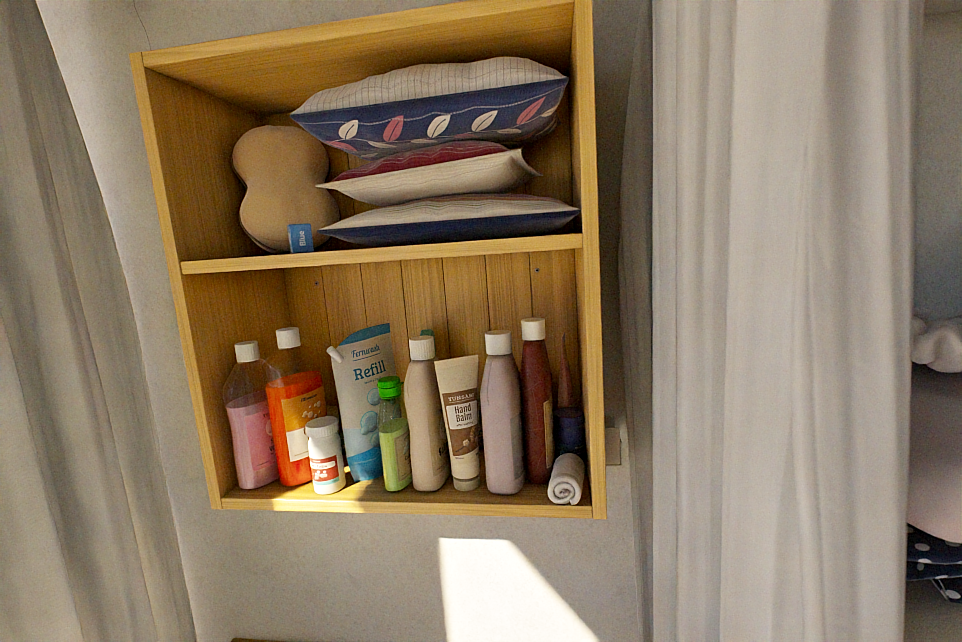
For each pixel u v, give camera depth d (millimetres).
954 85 701
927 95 708
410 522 976
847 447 290
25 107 762
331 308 907
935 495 448
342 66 660
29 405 846
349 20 565
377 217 622
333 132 621
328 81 714
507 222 602
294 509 701
